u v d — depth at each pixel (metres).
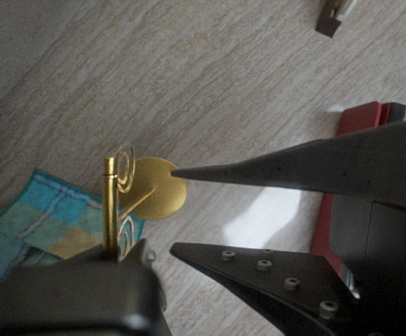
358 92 0.338
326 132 0.336
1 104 0.239
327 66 0.322
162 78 0.277
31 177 0.254
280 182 0.099
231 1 0.279
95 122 0.266
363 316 0.099
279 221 0.341
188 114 0.291
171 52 0.274
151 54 0.269
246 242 0.334
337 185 0.084
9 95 0.240
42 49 0.240
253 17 0.289
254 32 0.292
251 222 0.331
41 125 0.252
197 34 0.277
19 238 0.235
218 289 0.335
